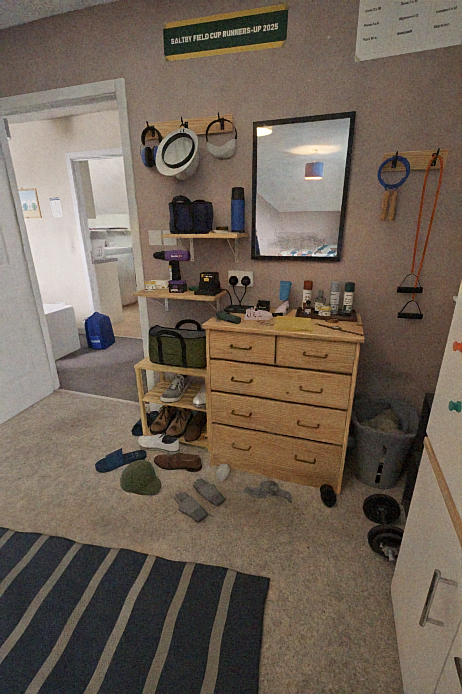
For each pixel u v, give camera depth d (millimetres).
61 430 2248
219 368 1664
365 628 1131
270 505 1631
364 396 1884
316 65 1481
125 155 1876
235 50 1556
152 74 1704
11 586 1267
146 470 1736
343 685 992
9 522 1551
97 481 1795
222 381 1685
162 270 2064
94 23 1709
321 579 1289
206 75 1630
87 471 1869
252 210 1757
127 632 1120
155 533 1488
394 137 1481
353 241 1674
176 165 1632
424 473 942
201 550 1408
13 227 2269
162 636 1108
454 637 655
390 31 1366
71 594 1237
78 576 1301
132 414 2431
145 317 2204
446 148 1437
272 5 1459
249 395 1840
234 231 1749
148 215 1970
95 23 1708
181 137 1699
